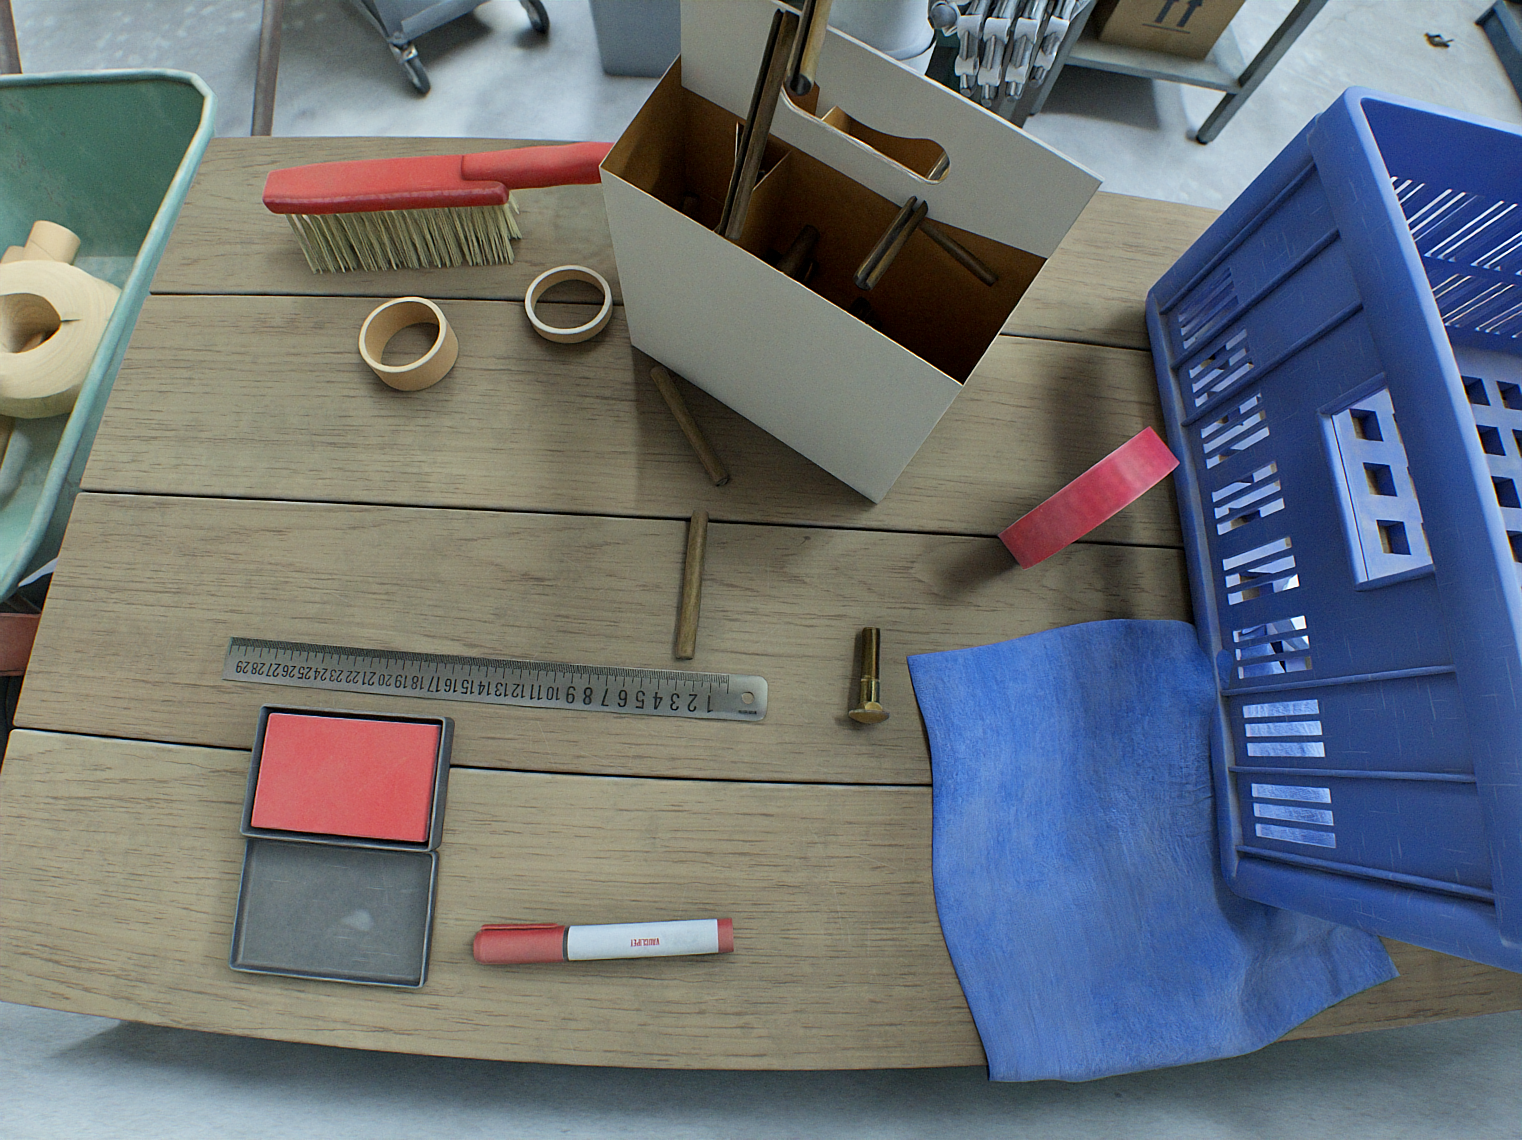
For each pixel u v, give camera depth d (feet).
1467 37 6.383
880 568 1.329
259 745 1.121
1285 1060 1.411
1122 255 1.595
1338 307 0.998
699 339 1.230
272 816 1.086
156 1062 1.212
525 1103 1.241
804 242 1.105
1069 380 1.480
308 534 1.271
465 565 1.276
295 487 1.295
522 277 1.460
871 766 1.224
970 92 1.038
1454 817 0.778
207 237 1.446
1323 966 1.163
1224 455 1.456
